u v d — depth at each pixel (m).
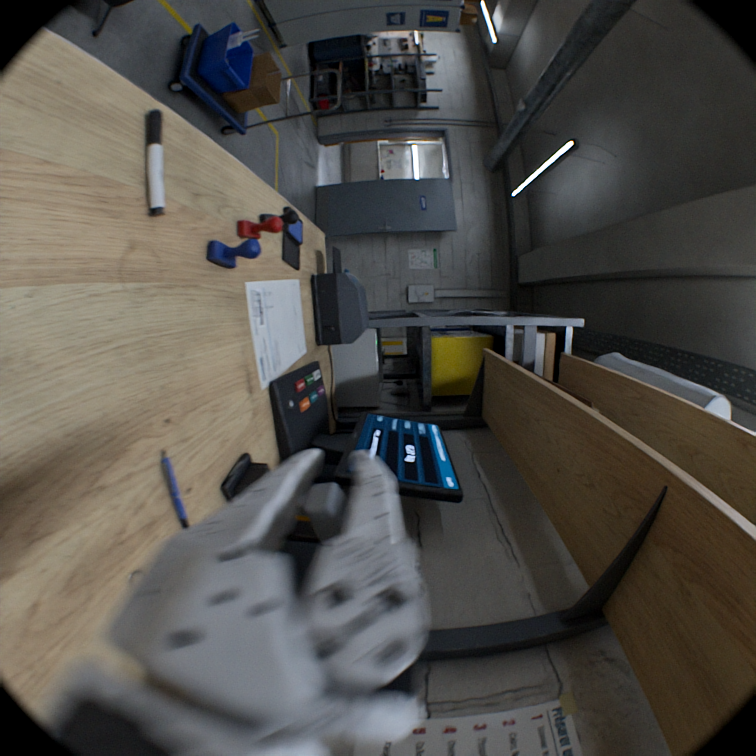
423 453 0.706
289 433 0.588
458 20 1.470
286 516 0.088
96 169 0.142
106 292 0.190
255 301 0.508
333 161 4.732
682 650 0.119
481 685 0.255
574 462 0.455
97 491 0.170
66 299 0.146
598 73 1.311
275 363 0.603
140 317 0.239
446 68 3.057
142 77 0.604
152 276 0.251
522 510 0.638
